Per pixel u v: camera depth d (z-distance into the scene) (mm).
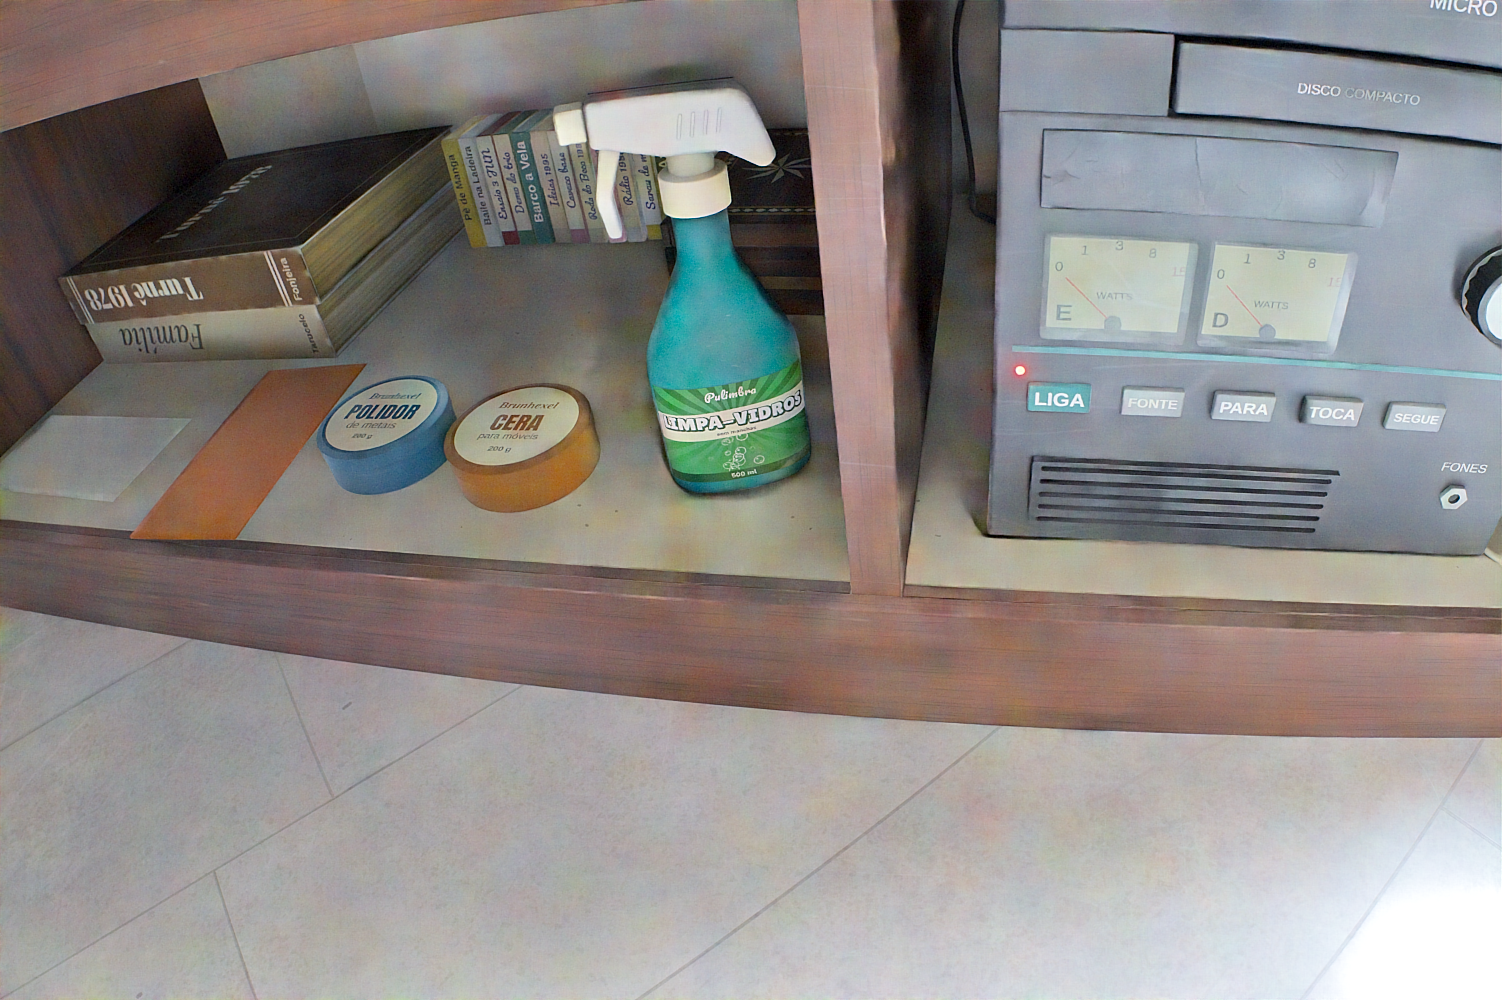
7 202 617
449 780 495
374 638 538
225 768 503
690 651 494
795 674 494
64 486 590
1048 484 443
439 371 656
